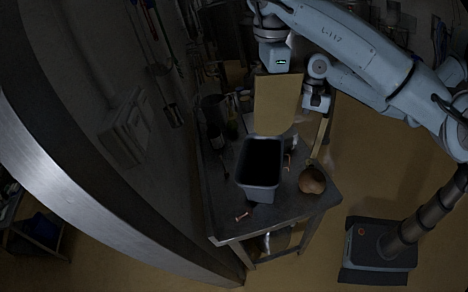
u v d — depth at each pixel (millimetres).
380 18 2612
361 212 1224
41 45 128
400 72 152
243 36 1420
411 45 2377
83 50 204
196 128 851
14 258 1346
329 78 423
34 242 1006
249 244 1304
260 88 327
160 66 506
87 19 232
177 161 629
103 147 247
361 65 190
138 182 325
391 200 1188
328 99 458
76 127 190
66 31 176
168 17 1500
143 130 305
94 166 211
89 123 223
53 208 189
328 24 189
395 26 2337
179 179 587
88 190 186
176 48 1504
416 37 2126
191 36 2677
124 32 409
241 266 1180
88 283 1192
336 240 1143
